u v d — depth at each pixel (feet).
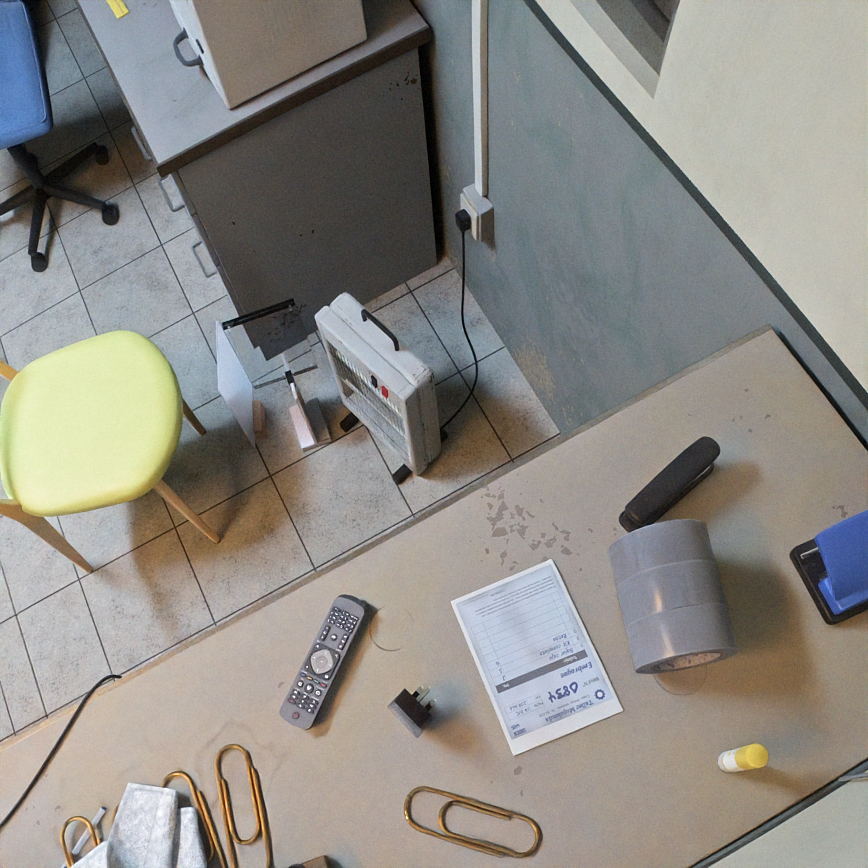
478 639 2.977
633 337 4.580
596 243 4.449
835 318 2.893
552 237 4.968
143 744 3.062
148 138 5.078
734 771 2.632
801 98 2.595
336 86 5.086
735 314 3.507
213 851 2.881
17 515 5.487
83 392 5.608
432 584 3.083
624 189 3.875
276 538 6.730
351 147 5.650
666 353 4.298
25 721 6.562
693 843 2.663
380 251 6.794
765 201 2.947
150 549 6.878
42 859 2.983
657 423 3.146
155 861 2.823
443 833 2.794
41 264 7.969
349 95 5.236
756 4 2.637
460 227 5.834
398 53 5.078
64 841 2.948
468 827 2.788
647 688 2.841
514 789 2.803
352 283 6.981
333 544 6.633
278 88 5.038
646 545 2.638
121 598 6.775
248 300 6.537
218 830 2.917
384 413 6.453
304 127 5.300
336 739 2.953
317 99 5.146
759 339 3.192
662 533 2.620
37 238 7.901
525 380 6.827
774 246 3.025
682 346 4.099
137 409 5.493
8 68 6.847
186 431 7.191
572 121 4.010
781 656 2.803
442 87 5.419
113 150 8.478
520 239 5.480
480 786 2.824
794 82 2.598
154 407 5.487
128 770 3.039
